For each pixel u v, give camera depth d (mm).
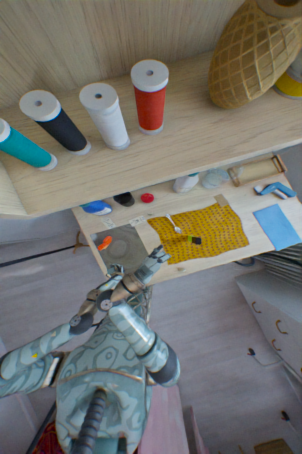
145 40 138
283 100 161
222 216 615
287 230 610
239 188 620
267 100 161
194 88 162
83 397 333
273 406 1332
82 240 1390
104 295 276
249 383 1339
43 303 1369
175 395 1145
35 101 104
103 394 333
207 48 160
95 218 616
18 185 158
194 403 1334
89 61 142
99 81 162
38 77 143
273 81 127
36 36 116
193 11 128
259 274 1295
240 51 107
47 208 157
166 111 161
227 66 118
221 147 159
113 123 120
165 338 1355
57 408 328
